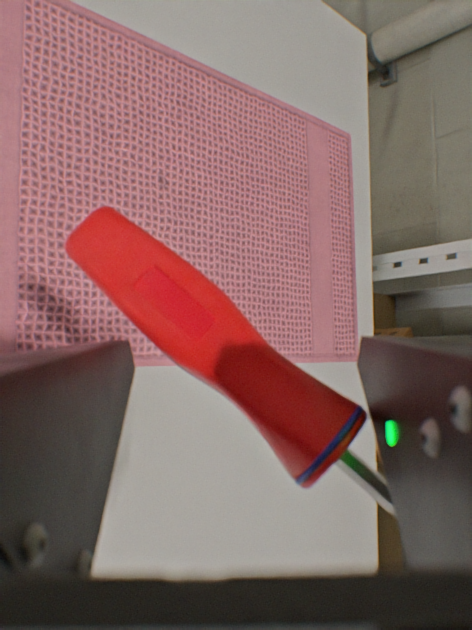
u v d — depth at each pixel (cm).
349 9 145.1
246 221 52.9
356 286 65.7
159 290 13.9
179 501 45.0
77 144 40.7
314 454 12.4
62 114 40.0
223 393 13.5
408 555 10.3
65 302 39.1
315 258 60.1
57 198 39.3
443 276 119.1
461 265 65.3
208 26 51.7
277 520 52.9
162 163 46.2
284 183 57.4
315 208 60.8
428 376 9.0
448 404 8.2
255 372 13.3
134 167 44.2
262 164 55.2
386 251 130.4
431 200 122.8
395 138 131.2
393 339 12.1
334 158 64.2
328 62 65.4
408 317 124.6
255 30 56.5
